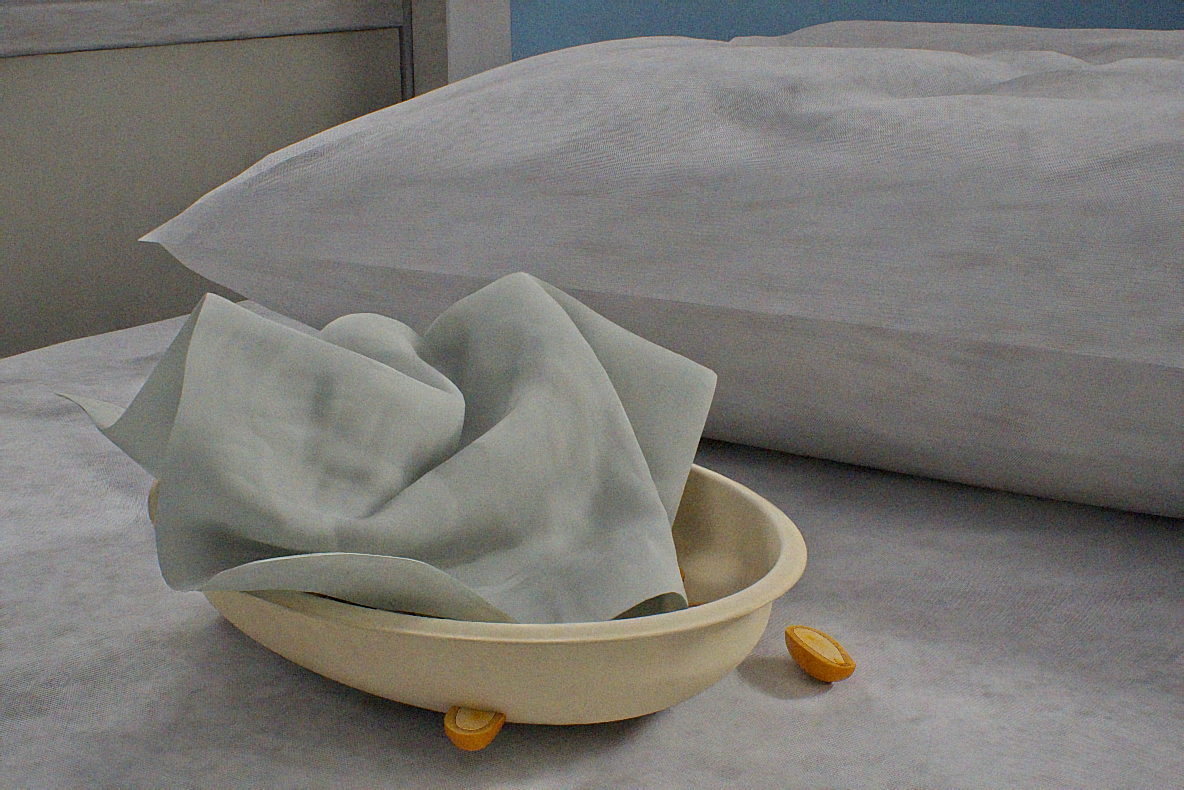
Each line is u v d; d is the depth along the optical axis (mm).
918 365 568
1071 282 533
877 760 426
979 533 584
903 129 592
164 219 1168
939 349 560
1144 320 519
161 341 891
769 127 621
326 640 430
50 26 1063
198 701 462
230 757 430
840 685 468
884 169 581
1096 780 415
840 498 627
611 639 399
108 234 1129
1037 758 425
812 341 589
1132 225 527
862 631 504
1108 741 435
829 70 653
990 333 547
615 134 653
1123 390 527
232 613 462
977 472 596
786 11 1048
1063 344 533
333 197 707
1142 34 716
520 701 415
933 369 566
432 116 711
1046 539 578
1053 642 496
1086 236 532
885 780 416
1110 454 543
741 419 637
